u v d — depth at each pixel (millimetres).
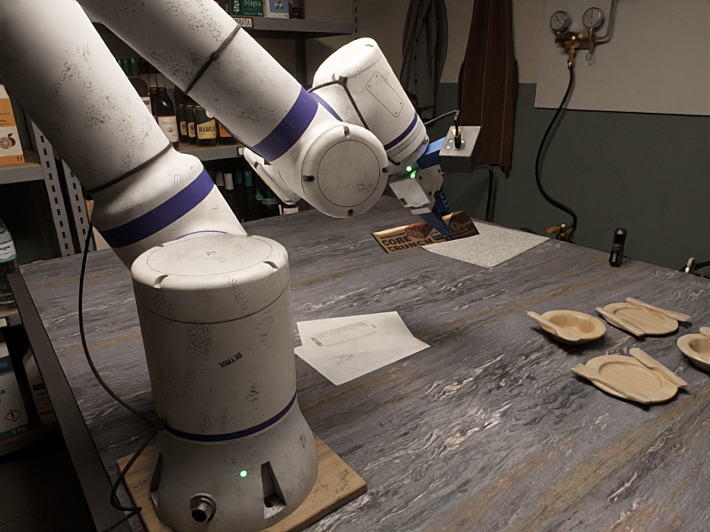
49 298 1166
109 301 1146
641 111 1896
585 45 1980
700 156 1795
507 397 790
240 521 535
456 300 1127
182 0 458
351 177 541
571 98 2092
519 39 2229
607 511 583
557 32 2023
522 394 796
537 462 658
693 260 1715
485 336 972
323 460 646
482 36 2341
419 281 1232
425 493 612
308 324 1027
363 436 709
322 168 526
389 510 589
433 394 799
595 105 2022
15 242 1970
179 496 538
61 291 1203
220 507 530
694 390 800
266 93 507
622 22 1877
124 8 446
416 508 591
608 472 640
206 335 476
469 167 708
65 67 544
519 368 866
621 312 1049
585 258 1368
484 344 944
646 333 957
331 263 1357
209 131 1887
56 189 1610
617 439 697
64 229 1655
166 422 530
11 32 518
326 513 581
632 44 1868
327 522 574
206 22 471
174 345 483
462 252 1413
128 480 619
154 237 615
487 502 598
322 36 2337
